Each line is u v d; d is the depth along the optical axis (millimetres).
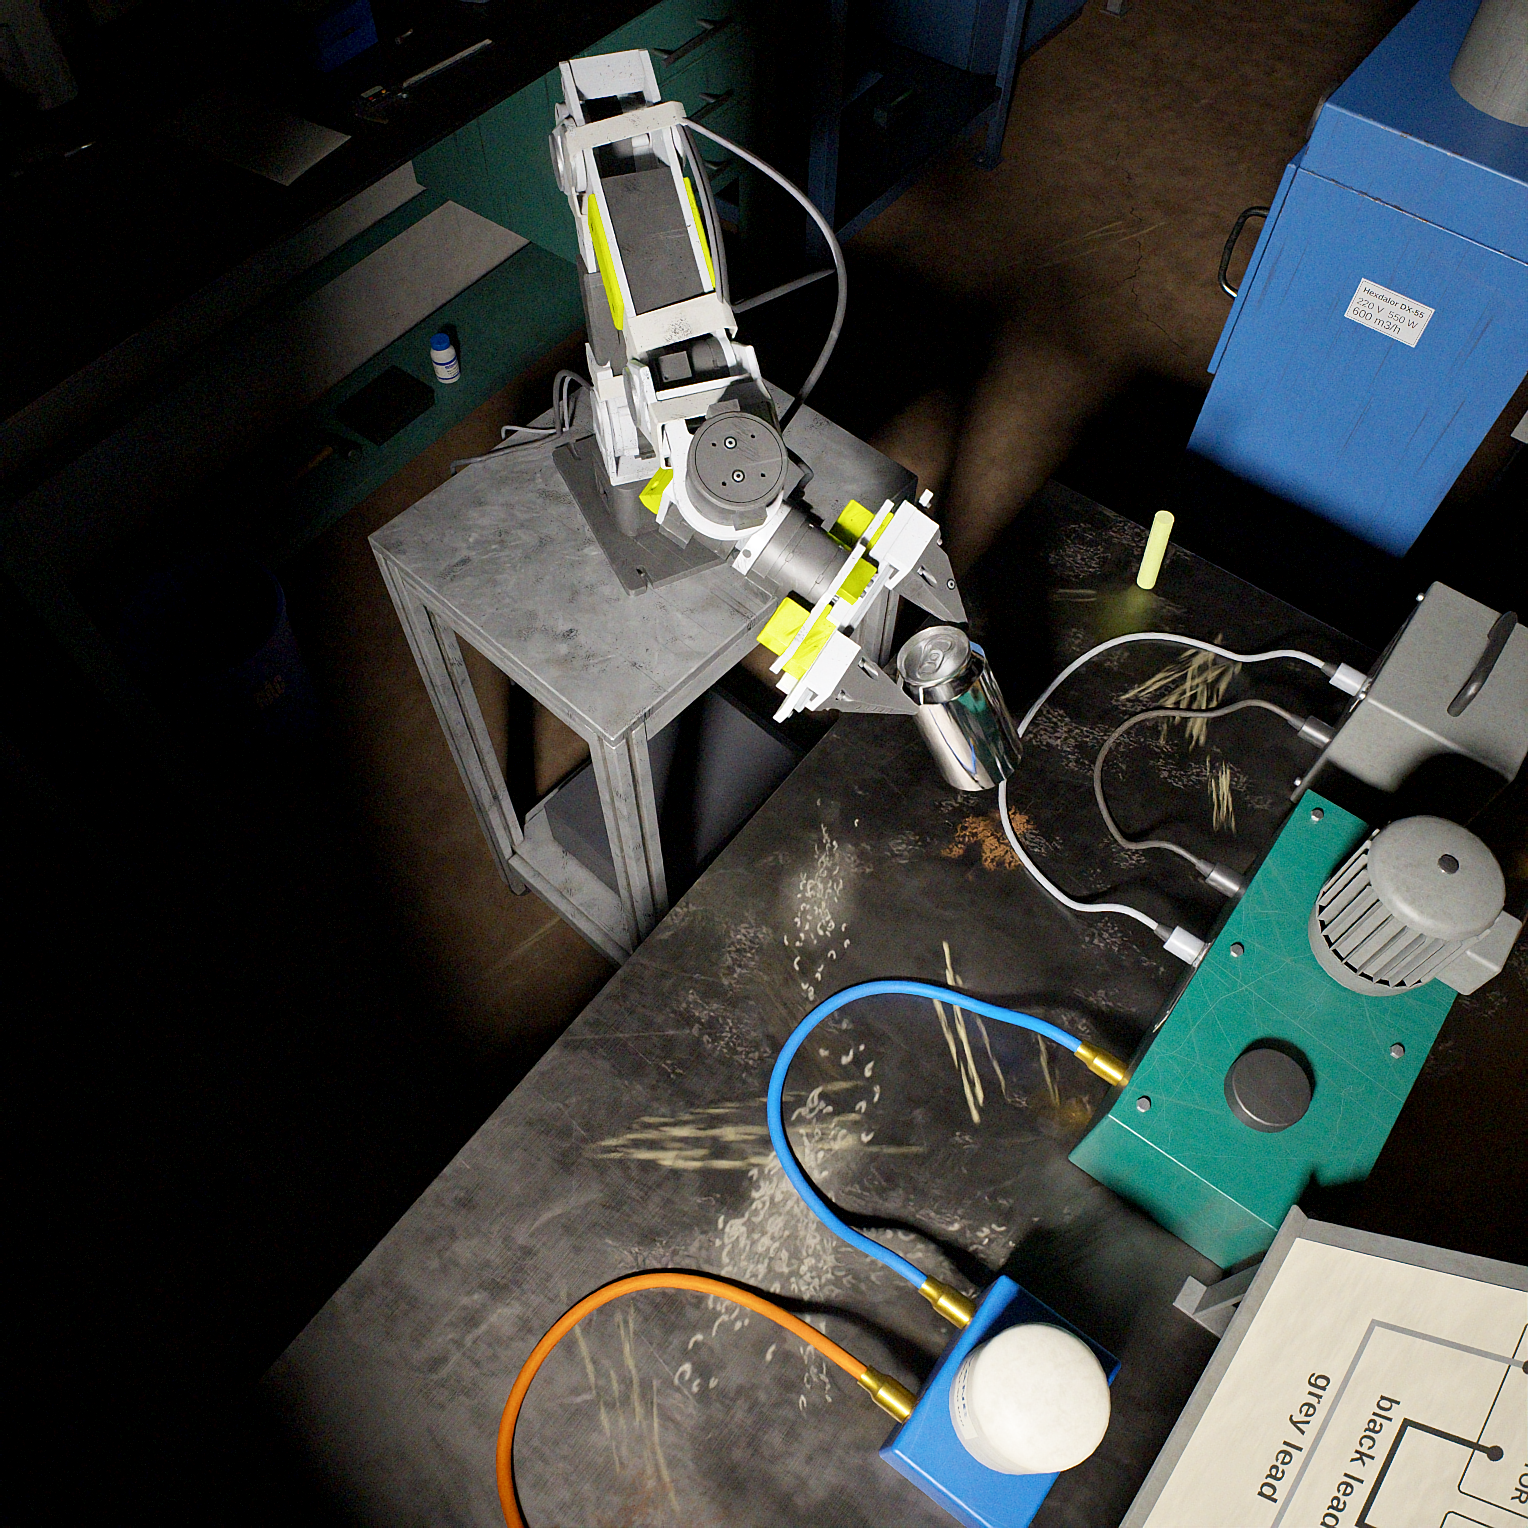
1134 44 3198
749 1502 784
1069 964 979
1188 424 2449
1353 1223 874
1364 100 1307
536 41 1633
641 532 1209
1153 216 2804
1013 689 1117
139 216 1436
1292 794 1051
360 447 2184
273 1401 813
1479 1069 933
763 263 2405
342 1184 1681
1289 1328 665
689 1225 875
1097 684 1120
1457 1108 917
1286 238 1440
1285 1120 765
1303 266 1451
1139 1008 960
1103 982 971
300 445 2187
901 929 994
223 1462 794
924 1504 784
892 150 2629
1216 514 1800
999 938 990
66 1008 1810
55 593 1483
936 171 2889
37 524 2025
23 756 1566
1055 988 968
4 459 1913
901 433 2431
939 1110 918
